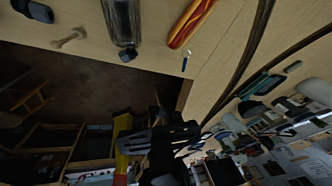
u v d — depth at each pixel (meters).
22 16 0.192
